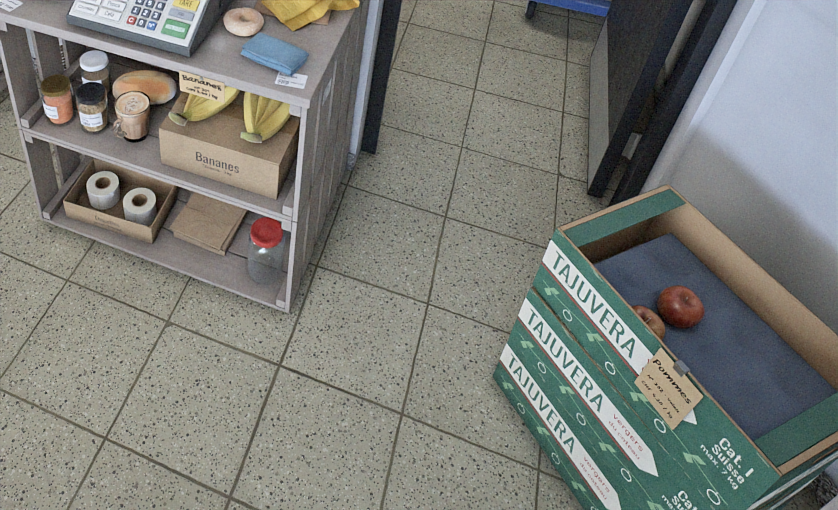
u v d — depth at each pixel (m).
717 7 1.609
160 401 1.646
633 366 1.259
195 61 1.441
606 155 2.042
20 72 1.746
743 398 1.217
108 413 1.623
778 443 1.063
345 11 1.590
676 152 1.753
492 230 2.045
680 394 1.167
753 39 1.520
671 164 1.777
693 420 1.156
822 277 1.432
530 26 2.849
